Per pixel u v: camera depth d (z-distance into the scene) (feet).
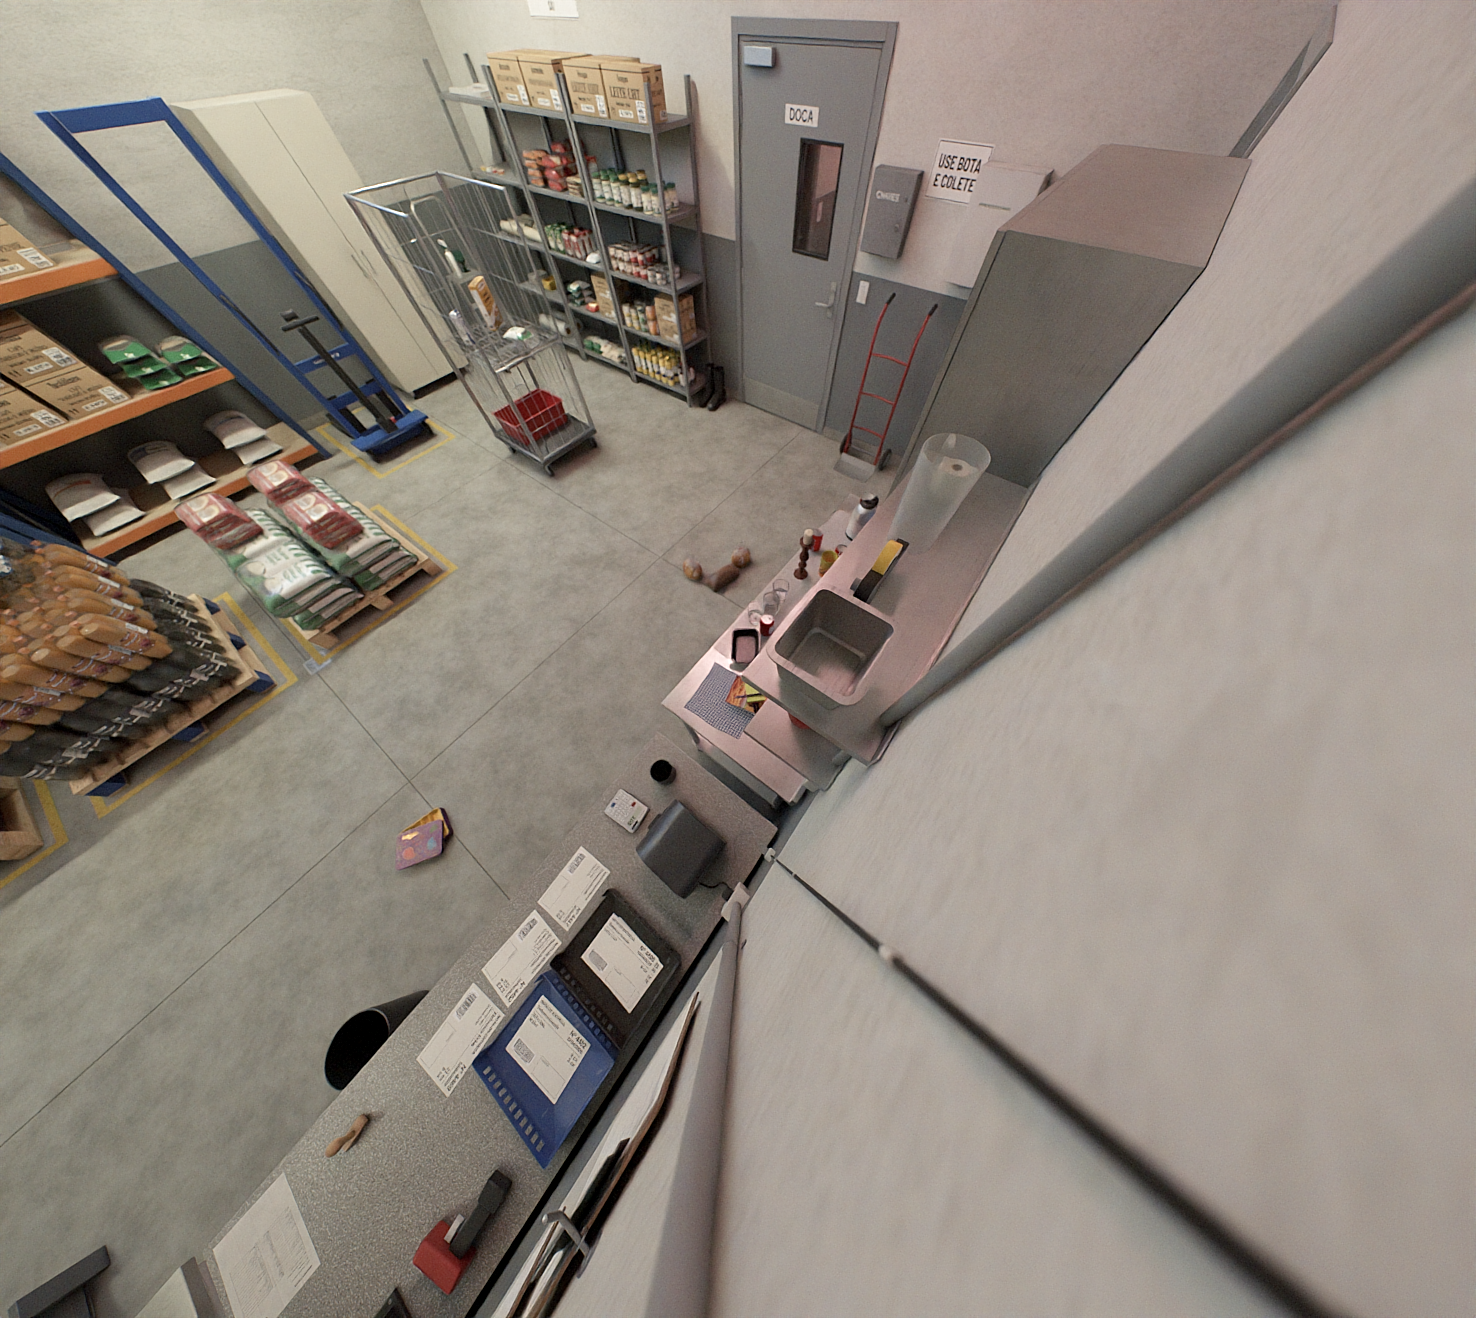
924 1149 0.359
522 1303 1.565
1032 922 0.406
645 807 4.338
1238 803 0.297
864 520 5.916
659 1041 2.771
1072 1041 0.300
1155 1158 0.223
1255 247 1.234
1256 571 0.420
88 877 6.689
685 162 9.447
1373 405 0.413
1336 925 0.214
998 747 0.726
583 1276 1.056
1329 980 0.205
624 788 4.501
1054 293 2.129
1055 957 0.357
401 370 13.120
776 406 12.930
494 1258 2.875
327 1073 4.786
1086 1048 0.289
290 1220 2.972
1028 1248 0.249
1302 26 4.603
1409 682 0.249
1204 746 0.351
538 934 3.829
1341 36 2.438
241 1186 4.970
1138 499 0.641
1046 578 0.838
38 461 9.690
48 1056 5.587
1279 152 1.907
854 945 0.771
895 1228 0.338
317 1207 3.003
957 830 0.674
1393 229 0.583
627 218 11.200
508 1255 3.245
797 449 12.307
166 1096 5.375
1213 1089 0.219
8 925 6.364
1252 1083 0.207
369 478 11.839
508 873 6.650
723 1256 0.539
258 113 8.870
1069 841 0.427
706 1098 0.796
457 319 8.999
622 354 13.869
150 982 5.984
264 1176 5.009
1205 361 0.999
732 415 13.265
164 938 6.255
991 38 5.857
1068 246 1.984
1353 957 0.202
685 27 7.760
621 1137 1.509
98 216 8.740
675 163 9.592
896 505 2.635
